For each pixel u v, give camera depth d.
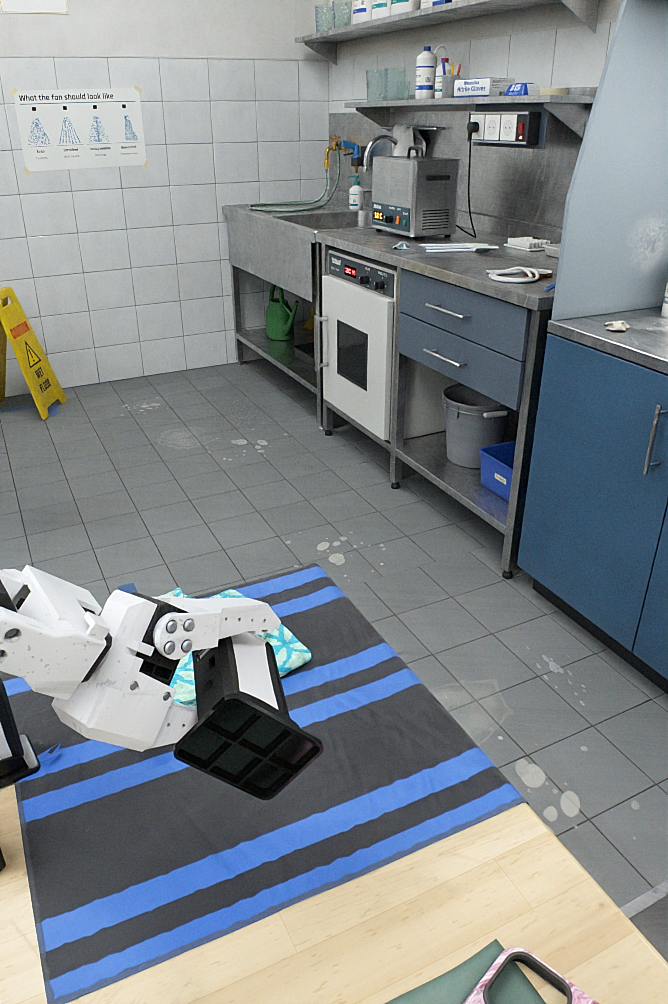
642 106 1.727
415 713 0.630
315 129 4.033
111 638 0.325
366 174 3.788
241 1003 0.420
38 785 0.562
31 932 0.457
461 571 2.381
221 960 0.443
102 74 3.466
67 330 3.898
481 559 2.445
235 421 3.560
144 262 3.928
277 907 0.473
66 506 2.791
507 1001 0.417
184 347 4.229
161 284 4.018
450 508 2.763
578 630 2.102
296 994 0.425
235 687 0.357
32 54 3.304
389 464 3.113
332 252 2.973
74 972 0.434
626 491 1.771
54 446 3.309
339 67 3.817
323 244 3.002
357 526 2.646
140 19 3.437
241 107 3.813
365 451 3.234
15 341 3.469
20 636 0.280
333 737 0.607
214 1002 0.420
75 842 0.517
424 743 0.600
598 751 1.696
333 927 0.462
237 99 3.787
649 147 1.787
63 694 0.301
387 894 0.482
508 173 2.830
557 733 1.749
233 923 0.463
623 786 1.604
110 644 0.323
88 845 0.514
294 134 3.994
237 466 3.103
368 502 2.812
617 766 1.655
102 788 0.560
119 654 0.329
